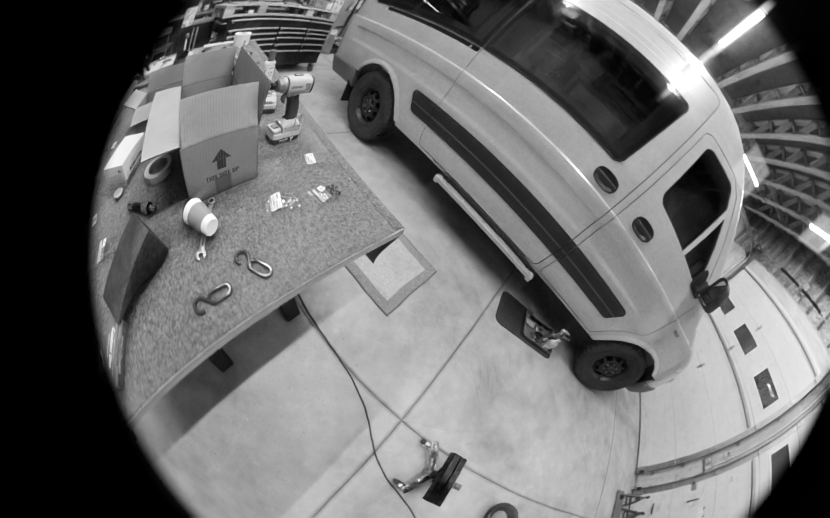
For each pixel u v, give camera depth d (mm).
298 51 1761
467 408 1230
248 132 305
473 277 1974
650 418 2217
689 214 3531
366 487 630
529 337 1954
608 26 785
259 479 336
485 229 1789
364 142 2120
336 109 2155
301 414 691
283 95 416
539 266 1758
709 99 672
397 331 1281
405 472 787
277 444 521
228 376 535
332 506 463
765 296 1458
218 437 320
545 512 906
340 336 1049
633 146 1072
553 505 971
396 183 2061
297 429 633
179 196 224
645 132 1006
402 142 2588
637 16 644
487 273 2124
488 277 2099
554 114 1218
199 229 236
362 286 1295
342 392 886
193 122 153
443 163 1771
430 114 1571
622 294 1460
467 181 1729
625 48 817
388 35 1366
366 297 1279
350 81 1801
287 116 489
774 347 895
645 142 1025
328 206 545
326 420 751
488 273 2133
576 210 1415
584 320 1749
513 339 1830
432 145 1728
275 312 874
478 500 835
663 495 948
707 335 2341
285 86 385
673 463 1258
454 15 2269
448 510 721
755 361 1137
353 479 626
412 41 1328
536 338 1922
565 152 1290
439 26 1213
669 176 1029
